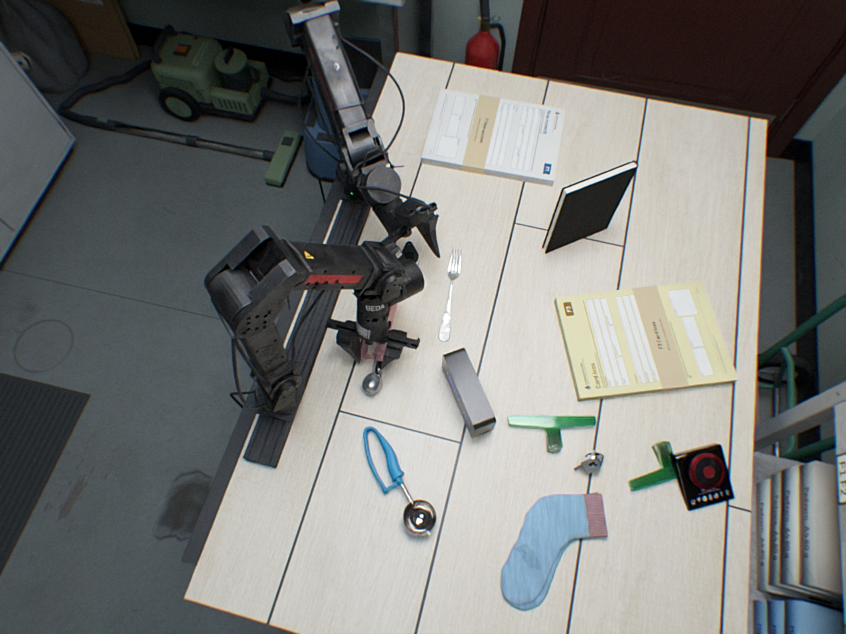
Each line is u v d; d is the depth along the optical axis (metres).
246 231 2.184
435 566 0.998
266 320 0.763
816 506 1.055
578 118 1.394
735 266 1.227
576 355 1.129
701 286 1.187
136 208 2.231
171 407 1.912
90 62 2.539
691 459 1.028
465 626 0.961
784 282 2.074
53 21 2.290
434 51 2.244
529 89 1.433
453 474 1.060
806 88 2.017
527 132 1.353
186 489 1.805
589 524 1.008
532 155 1.326
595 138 1.369
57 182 2.283
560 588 0.983
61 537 1.754
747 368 1.136
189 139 2.312
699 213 1.282
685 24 1.912
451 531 1.021
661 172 1.327
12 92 1.972
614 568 0.994
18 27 2.215
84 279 2.108
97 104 2.443
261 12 2.279
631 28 1.967
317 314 1.170
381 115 1.404
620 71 2.122
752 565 1.209
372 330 1.026
